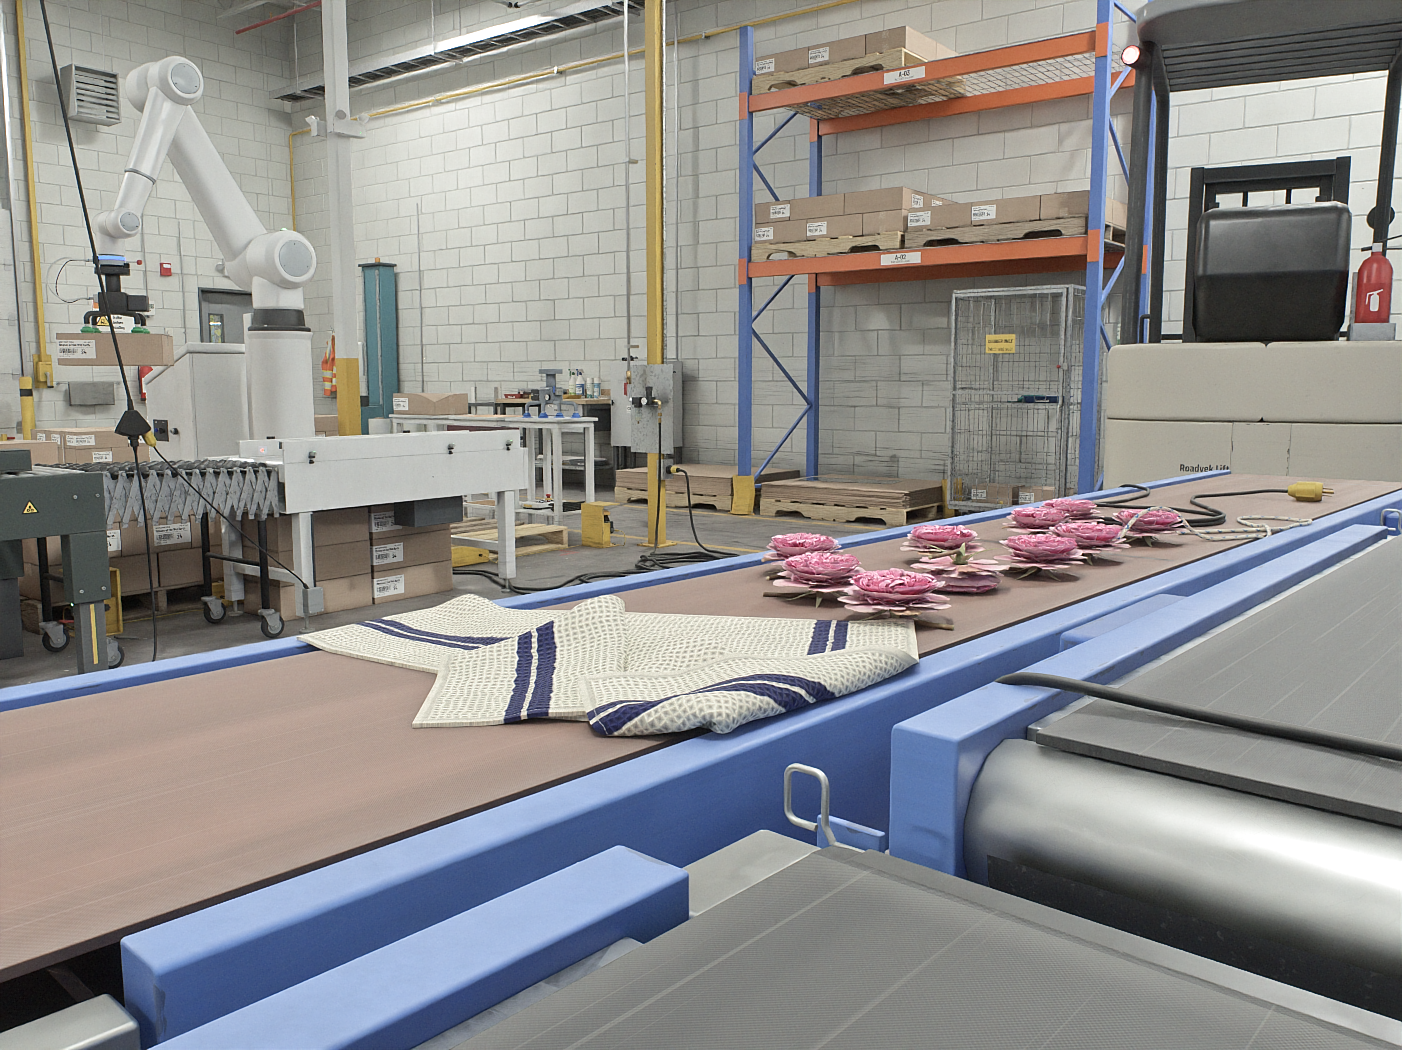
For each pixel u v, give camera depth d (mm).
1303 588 870
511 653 847
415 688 807
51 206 11465
